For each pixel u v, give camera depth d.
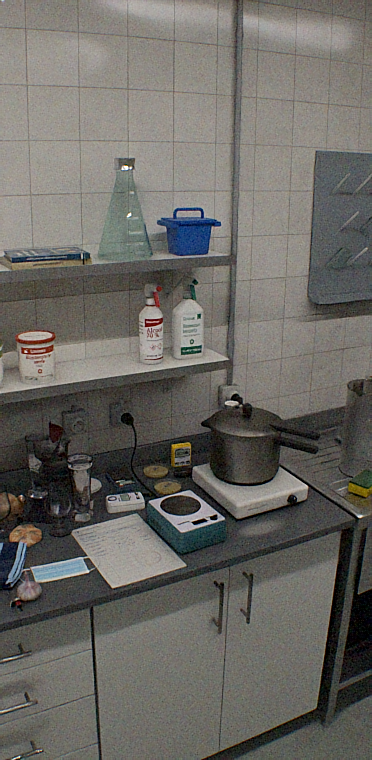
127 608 1.625
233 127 2.014
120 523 1.840
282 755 2.074
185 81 1.898
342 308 2.435
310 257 2.289
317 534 1.811
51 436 1.887
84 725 1.679
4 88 1.674
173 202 1.997
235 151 2.020
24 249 1.829
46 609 1.473
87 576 1.600
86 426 2.046
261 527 1.827
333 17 2.061
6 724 1.560
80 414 2.024
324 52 2.084
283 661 1.980
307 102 2.110
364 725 2.187
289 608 1.913
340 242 2.326
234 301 2.174
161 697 1.779
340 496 1.998
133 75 1.822
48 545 1.729
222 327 2.211
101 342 2.022
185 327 1.973
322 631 2.024
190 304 1.968
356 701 2.298
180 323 1.967
